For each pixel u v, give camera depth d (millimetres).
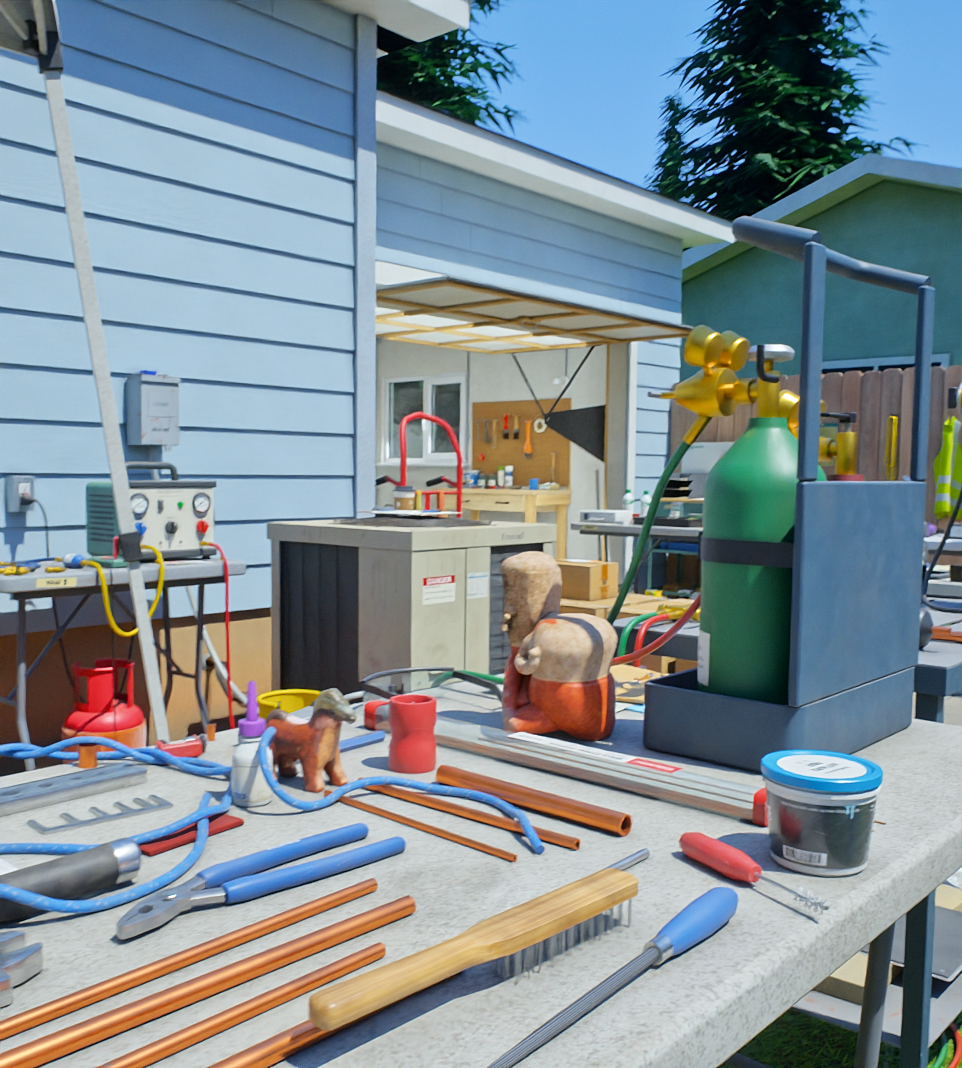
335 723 1020
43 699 3679
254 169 4173
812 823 813
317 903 739
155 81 3837
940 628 1502
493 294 6075
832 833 810
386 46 4828
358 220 4549
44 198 3552
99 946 687
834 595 1114
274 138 4232
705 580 1168
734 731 1114
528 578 1243
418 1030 588
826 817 809
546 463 9554
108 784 1016
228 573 3525
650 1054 574
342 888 787
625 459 8308
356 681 3573
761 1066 1271
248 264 4178
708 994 633
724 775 1094
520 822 897
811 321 1037
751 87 28626
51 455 3626
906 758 1168
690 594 8114
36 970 644
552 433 9492
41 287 3567
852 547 1142
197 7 3943
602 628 1225
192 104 3952
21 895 704
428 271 6595
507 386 9845
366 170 4565
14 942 661
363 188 4559
